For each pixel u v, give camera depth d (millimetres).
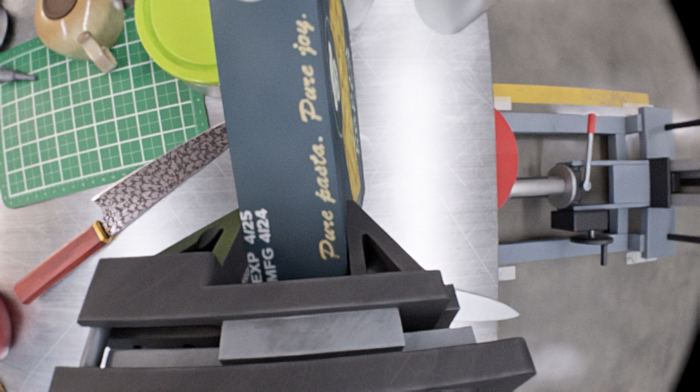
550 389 1394
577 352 1403
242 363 70
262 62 102
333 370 64
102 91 349
